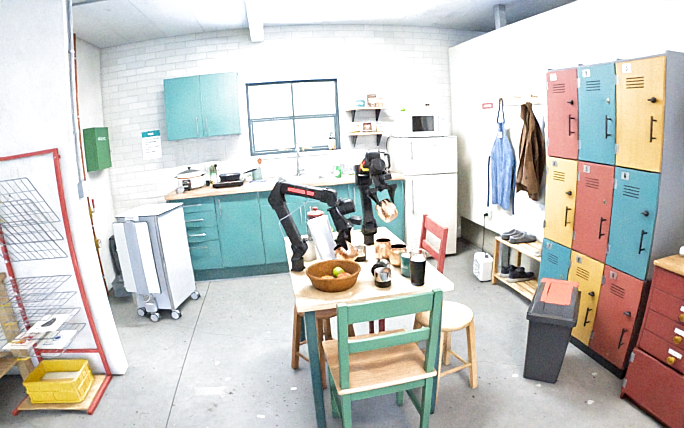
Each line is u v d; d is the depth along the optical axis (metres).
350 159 4.187
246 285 3.548
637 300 1.598
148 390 1.960
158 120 3.713
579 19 2.105
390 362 1.515
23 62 1.589
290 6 3.099
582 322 2.031
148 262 2.666
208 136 3.594
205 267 3.574
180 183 3.521
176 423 1.704
